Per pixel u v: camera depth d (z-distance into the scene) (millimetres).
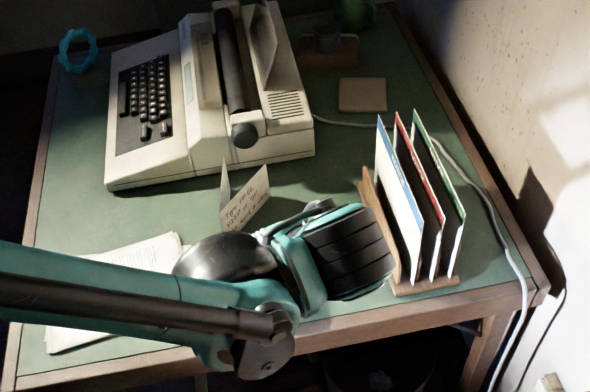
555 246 876
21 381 796
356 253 449
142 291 352
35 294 246
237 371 406
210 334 392
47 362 813
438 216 761
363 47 1254
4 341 1626
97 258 921
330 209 476
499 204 950
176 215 976
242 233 462
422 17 1283
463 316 863
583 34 712
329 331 821
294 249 450
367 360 1525
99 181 1039
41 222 984
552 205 864
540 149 871
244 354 393
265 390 1491
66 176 1053
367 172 926
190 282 384
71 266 319
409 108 1117
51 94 1215
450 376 1485
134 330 363
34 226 979
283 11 1834
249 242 457
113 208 995
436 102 1123
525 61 868
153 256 917
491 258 883
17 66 2332
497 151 1023
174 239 936
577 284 831
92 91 1212
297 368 1526
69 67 1216
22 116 2277
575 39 731
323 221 456
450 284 851
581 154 764
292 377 1510
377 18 1325
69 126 1144
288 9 1832
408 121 1093
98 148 1096
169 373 826
